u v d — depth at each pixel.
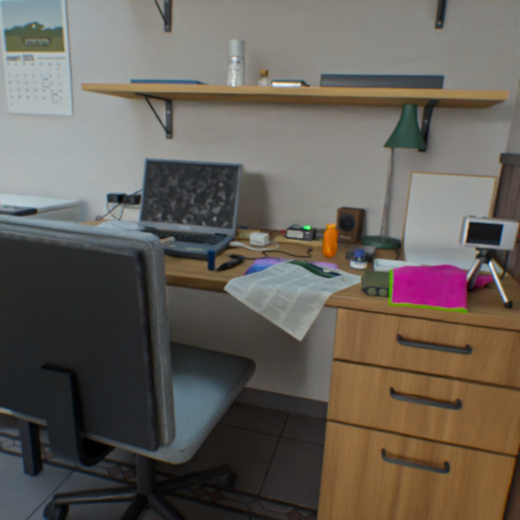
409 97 1.169
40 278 0.781
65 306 0.783
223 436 1.639
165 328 0.775
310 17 1.429
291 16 1.443
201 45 1.539
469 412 0.964
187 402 1.027
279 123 1.537
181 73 1.581
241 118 1.566
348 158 1.507
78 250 0.732
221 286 1.024
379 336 0.973
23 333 0.843
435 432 0.995
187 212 1.407
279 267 1.109
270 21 1.463
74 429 0.855
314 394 1.764
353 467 1.072
